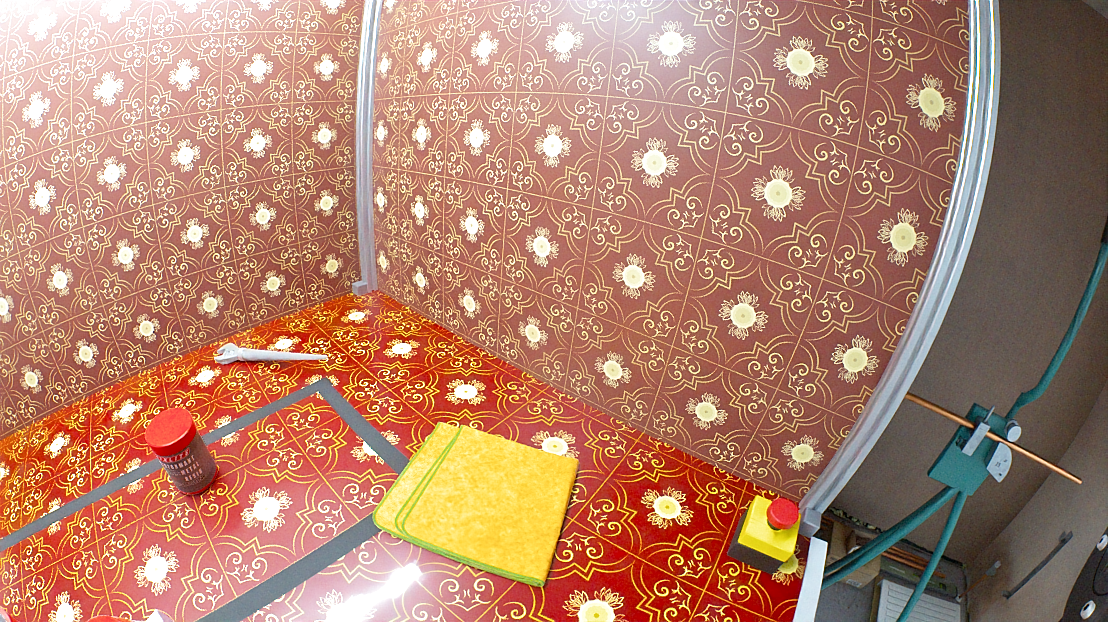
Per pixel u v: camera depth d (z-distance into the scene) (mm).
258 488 379
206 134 486
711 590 336
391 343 728
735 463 494
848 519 1240
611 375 582
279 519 351
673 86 392
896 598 780
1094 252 332
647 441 561
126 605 161
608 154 473
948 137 222
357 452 475
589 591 340
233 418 472
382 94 704
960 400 840
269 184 636
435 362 691
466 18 522
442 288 765
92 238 352
